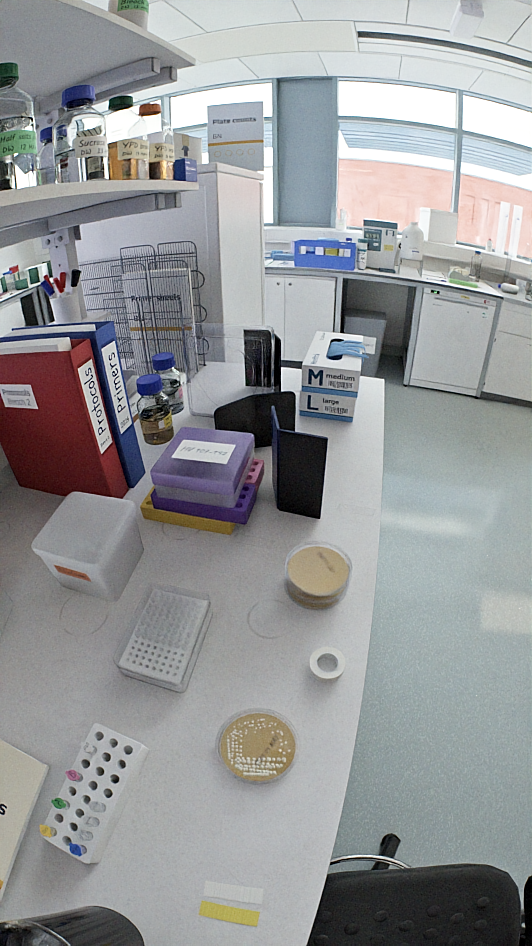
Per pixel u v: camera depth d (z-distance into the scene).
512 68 1.192
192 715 0.390
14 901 0.163
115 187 0.444
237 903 0.216
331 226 3.253
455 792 0.884
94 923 0.144
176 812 0.296
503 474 2.157
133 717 0.381
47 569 0.549
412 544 1.756
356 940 0.267
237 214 1.066
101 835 0.246
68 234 0.716
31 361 0.501
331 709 0.396
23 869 0.202
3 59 0.245
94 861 0.226
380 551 1.731
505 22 0.706
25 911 0.158
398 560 1.686
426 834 0.785
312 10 1.012
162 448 0.804
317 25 1.193
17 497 0.682
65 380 0.510
